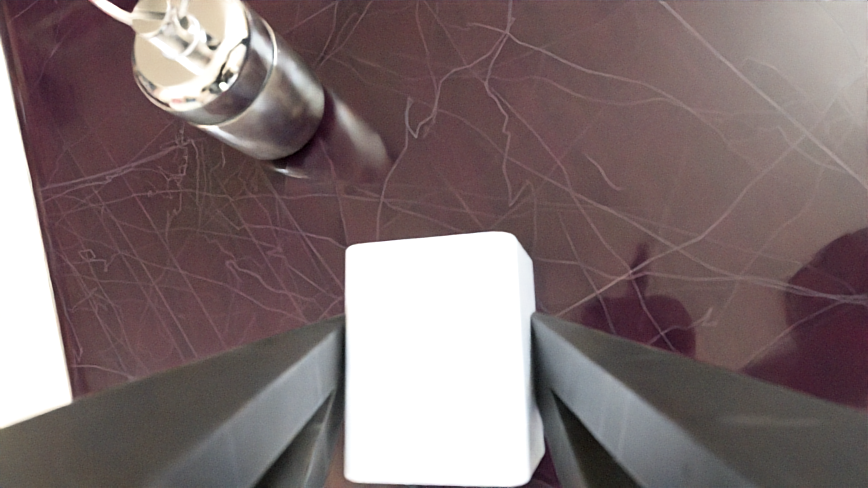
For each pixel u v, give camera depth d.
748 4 0.113
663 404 0.057
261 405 0.061
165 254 0.143
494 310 0.086
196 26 0.105
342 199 0.131
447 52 0.131
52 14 0.172
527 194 0.119
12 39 0.175
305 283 0.130
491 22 0.129
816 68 0.107
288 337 0.085
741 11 0.113
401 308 0.090
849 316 0.098
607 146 0.116
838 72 0.106
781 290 0.102
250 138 0.121
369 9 0.139
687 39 0.115
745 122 0.109
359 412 0.089
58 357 0.881
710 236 0.107
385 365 0.089
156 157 0.150
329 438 0.089
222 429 0.052
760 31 0.112
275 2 0.148
